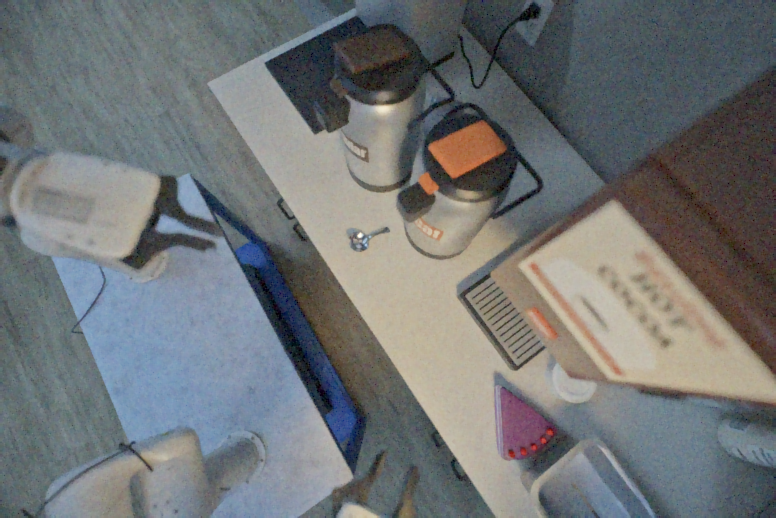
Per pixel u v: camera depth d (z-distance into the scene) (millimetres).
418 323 809
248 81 958
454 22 873
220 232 413
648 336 323
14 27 2052
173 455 595
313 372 1476
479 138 526
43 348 1616
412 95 611
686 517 727
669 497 735
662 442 761
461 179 534
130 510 552
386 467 1538
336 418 1443
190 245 400
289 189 882
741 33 551
